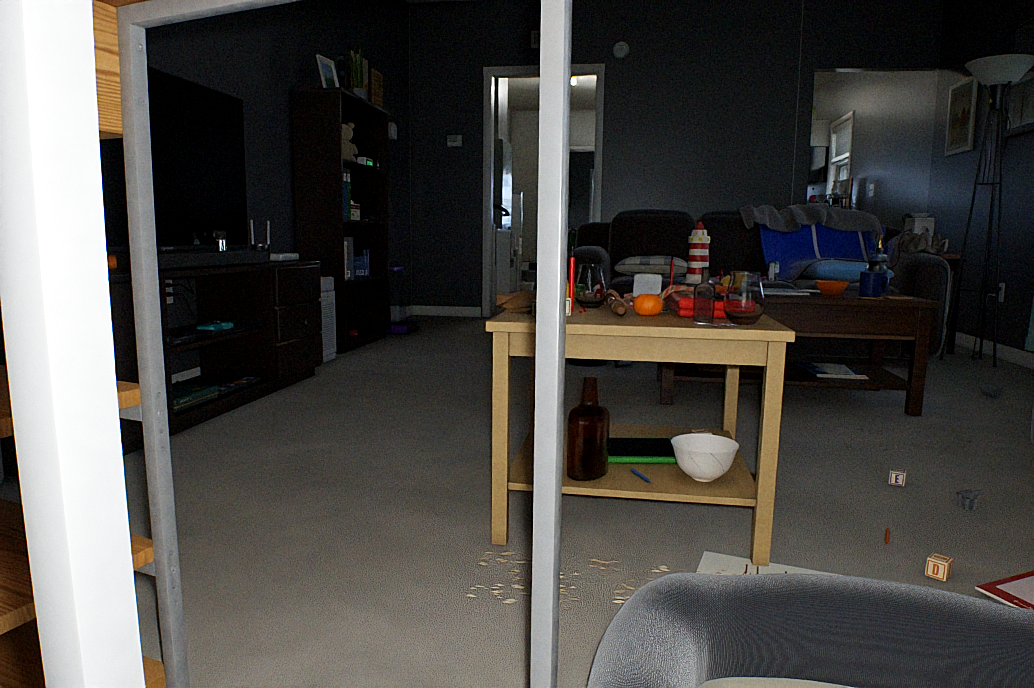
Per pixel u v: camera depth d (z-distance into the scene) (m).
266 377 2.961
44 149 0.200
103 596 0.228
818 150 8.111
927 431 2.480
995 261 4.235
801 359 4.013
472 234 5.936
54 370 0.208
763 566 1.430
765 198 5.486
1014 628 0.894
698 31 5.383
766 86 5.359
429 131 5.866
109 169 2.196
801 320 2.740
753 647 0.960
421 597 1.296
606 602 1.285
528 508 1.738
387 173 4.568
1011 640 0.886
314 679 1.045
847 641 0.937
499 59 5.677
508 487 1.519
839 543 1.543
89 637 0.224
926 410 2.798
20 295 0.208
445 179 5.904
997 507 1.753
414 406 2.783
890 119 6.114
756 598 0.980
